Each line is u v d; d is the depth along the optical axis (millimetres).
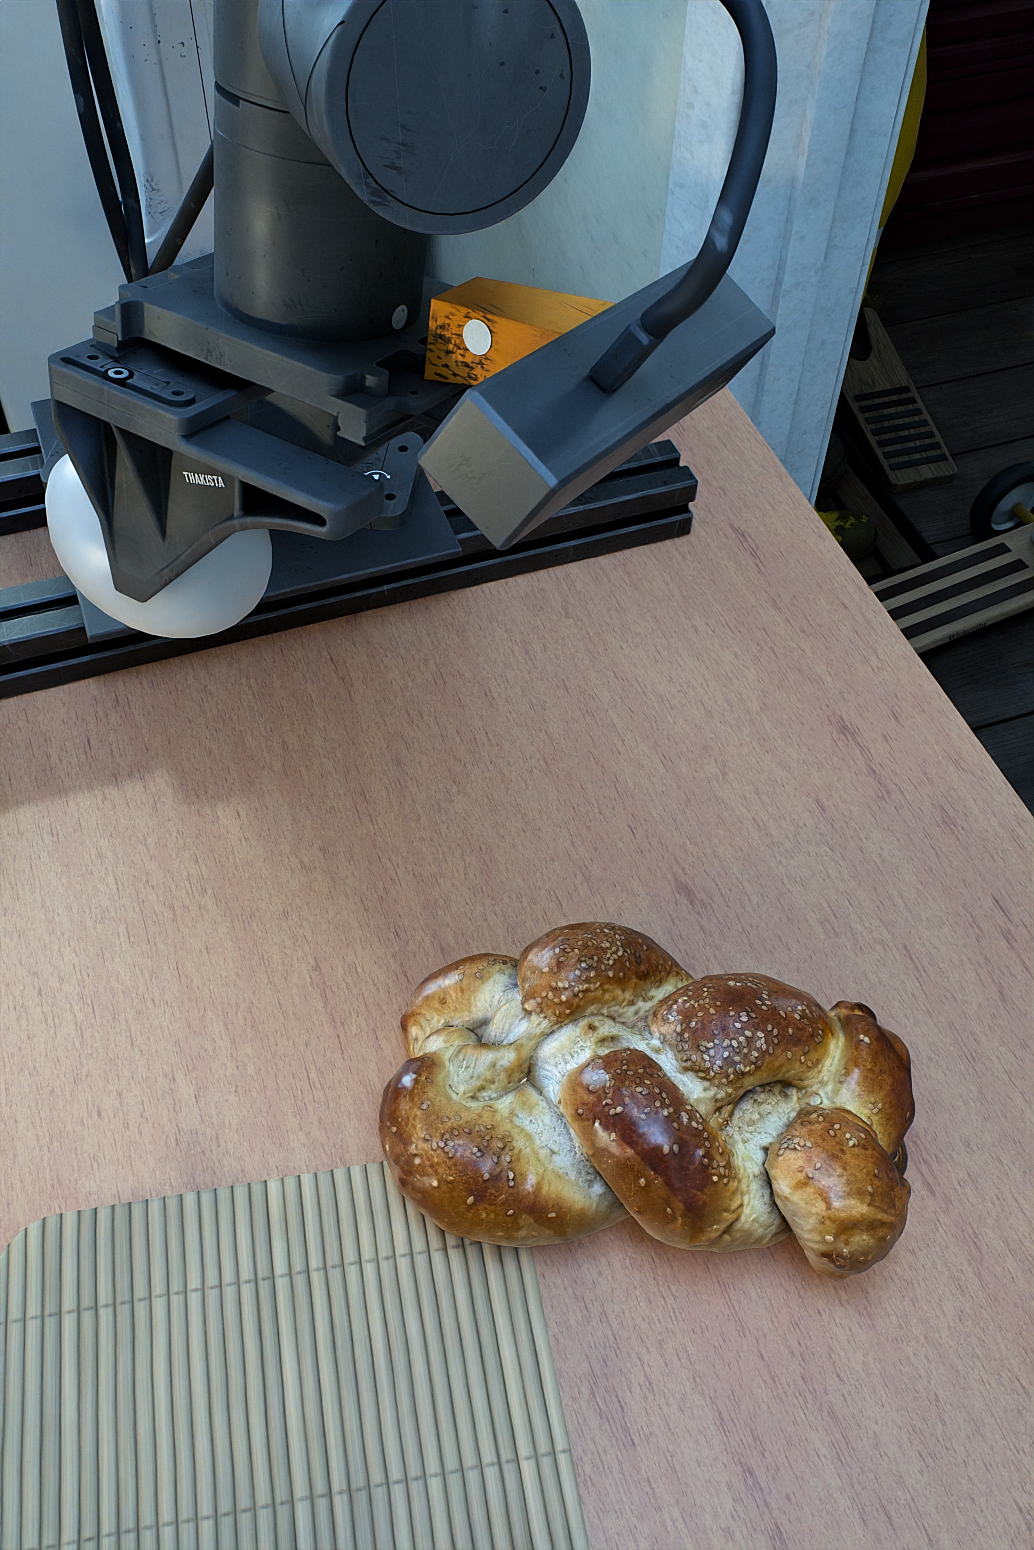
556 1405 554
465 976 625
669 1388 561
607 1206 570
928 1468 545
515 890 701
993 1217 604
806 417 1280
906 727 765
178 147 616
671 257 1175
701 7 1022
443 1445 545
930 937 686
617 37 1213
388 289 389
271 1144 621
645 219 1253
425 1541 525
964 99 2268
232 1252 589
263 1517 529
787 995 595
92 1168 614
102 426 427
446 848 716
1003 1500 538
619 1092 554
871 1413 556
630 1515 534
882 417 2140
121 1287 580
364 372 379
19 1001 663
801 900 698
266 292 384
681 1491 539
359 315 389
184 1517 529
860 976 673
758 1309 580
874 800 735
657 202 1221
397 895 699
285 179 365
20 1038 651
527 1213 561
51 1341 567
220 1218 597
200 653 794
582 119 309
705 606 818
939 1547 528
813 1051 585
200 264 435
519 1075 591
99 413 399
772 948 682
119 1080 639
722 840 720
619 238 1319
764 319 408
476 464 333
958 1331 575
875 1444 550
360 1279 582
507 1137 567
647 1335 574
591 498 812
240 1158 618
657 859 713
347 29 281
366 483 383
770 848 717
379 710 770
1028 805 1760
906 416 2144
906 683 784
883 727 765
